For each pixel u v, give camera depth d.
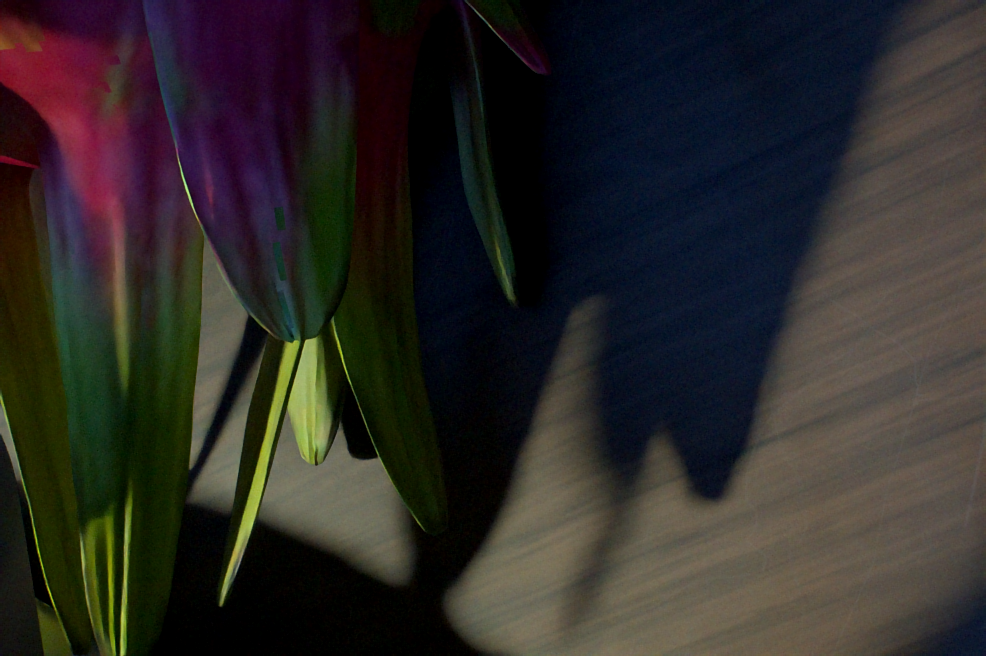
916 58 0.299
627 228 0.317
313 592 0.334
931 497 0.289
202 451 0.348
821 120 0.305
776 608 0.297
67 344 0.296
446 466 0.326
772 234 0.306
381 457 0.295
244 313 0.348
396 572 0.327
